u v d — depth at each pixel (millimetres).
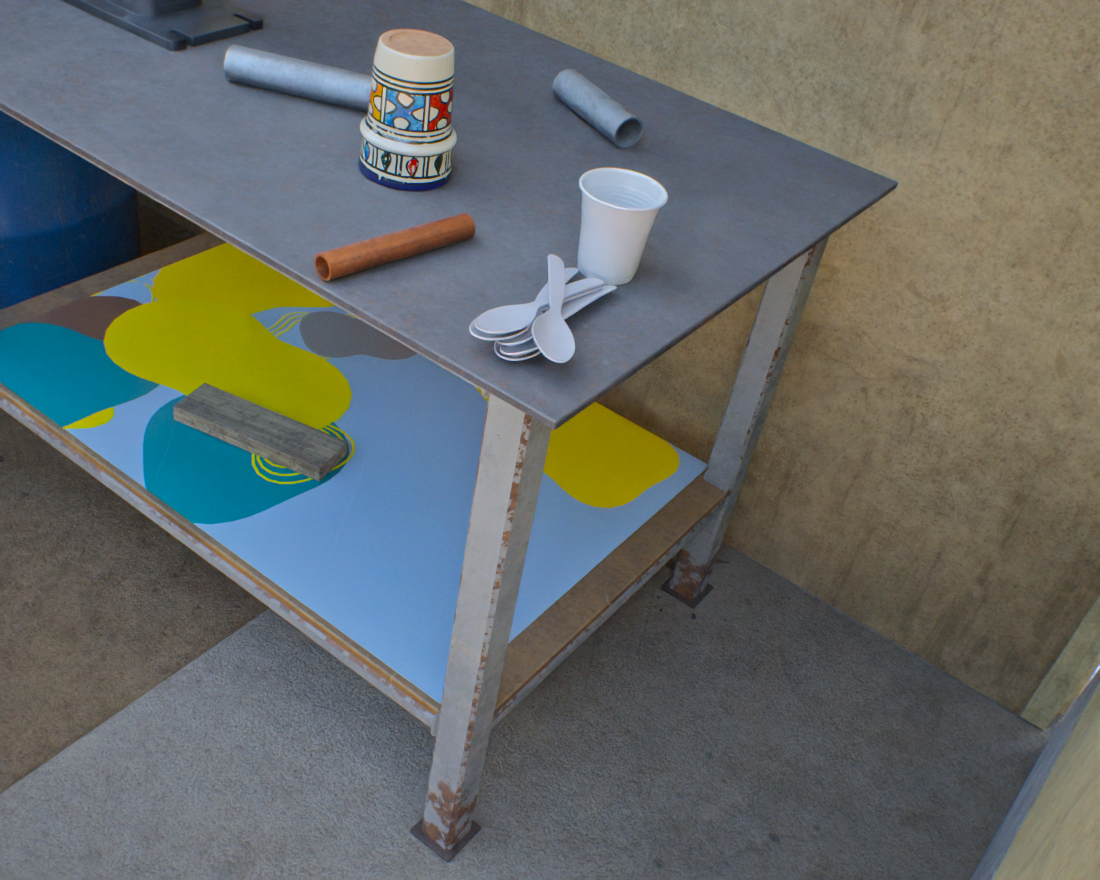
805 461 1491
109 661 1311
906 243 1278
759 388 1311
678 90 1362
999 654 1445
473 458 1380
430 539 1260
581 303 867
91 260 1713
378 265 880
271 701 1304
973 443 1337
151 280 1567
